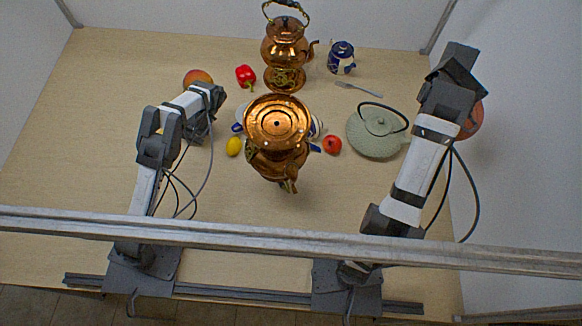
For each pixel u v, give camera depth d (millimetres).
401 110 1281
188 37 1424
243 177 1142
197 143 1158
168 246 997
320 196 1118
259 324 1715
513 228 786
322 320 1729
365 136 1144
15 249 1019
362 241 294
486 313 830
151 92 1292
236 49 1400
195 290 950
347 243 297
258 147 856
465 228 1001
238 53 1390
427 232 1071
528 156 755
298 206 1100
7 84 1131
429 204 1114
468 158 1017
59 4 1327
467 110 538
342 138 1219
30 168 1139
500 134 866
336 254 289
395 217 564
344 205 1105
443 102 544
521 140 783
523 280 739
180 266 1008
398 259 288
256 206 1097
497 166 868
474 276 933
